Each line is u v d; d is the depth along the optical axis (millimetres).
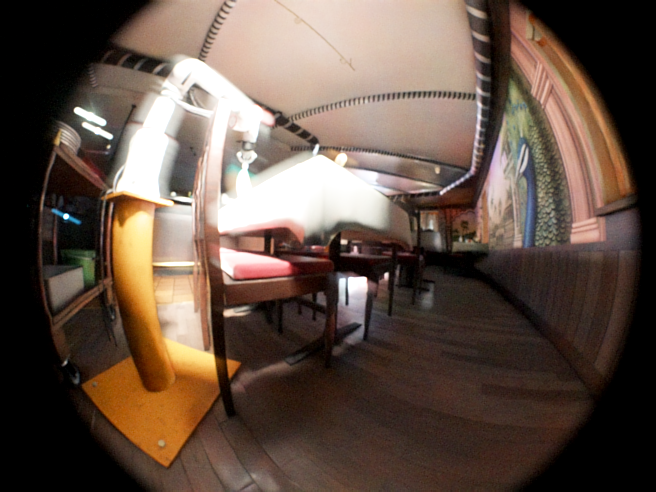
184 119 1471
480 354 583
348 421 350
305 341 827
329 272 612
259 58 912
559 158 384
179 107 1156
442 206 5455
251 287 391
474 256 4800
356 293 1863
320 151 2882
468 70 777
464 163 2527
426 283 2447
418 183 3976
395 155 2669
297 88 1387
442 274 3410
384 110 1692
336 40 792
